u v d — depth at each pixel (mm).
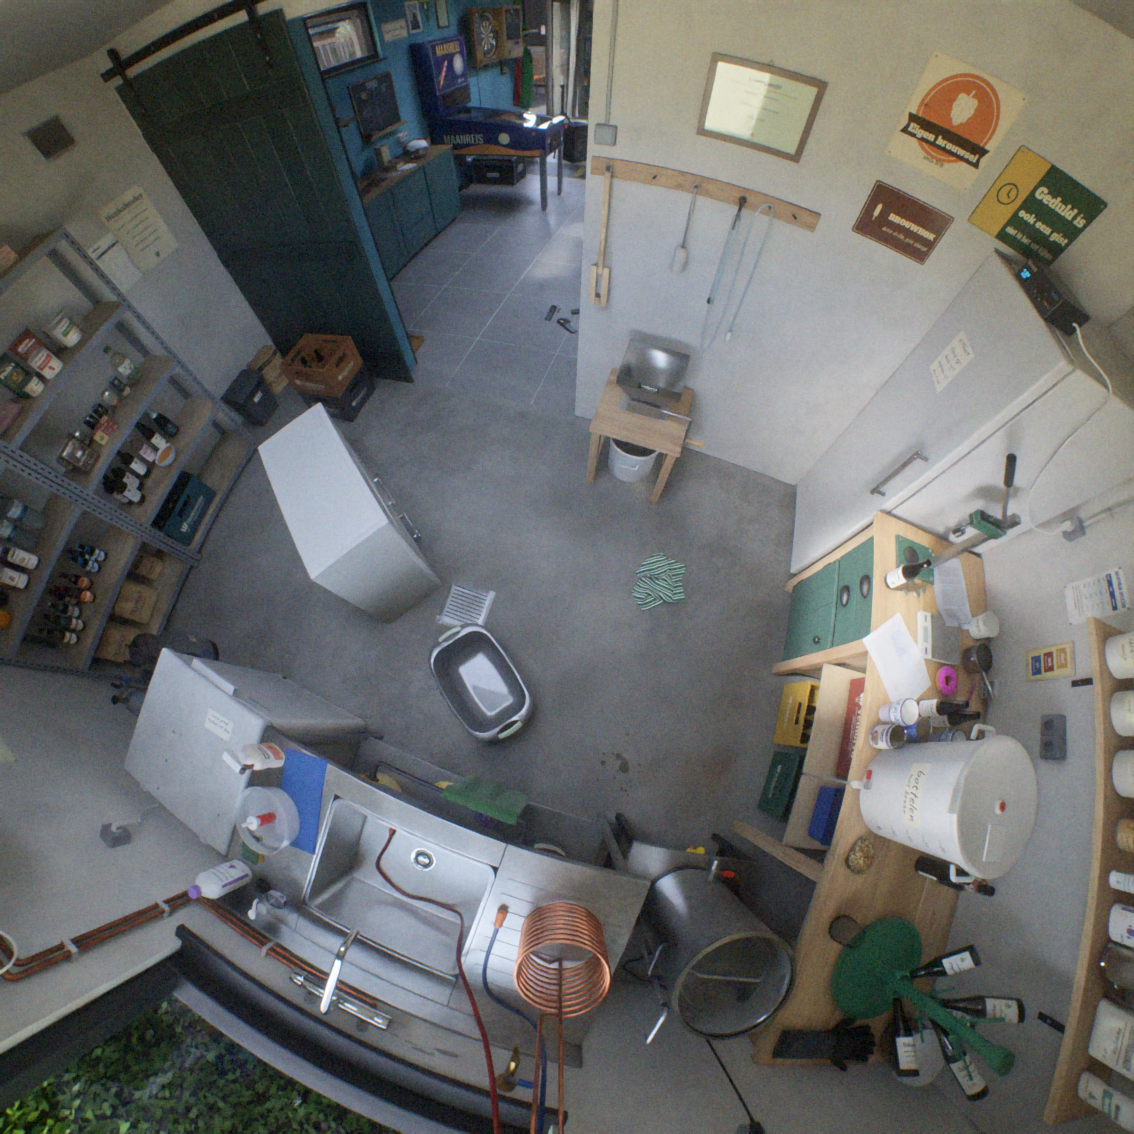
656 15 573
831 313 1261
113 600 1502
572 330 2737
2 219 632
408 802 962
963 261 819
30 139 574
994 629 1036
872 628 1165
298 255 1631
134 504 1681
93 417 1301
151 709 1010
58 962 302
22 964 248
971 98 448
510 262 3118
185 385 1919
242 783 956
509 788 1734
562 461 2343
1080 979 295
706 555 2148
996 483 931
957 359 927
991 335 767
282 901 787
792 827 1238
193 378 1680
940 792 654
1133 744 463
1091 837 487
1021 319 648
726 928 748
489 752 1794
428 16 1915
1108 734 482
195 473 2229
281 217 1416
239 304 2068
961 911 740
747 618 2025
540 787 1738
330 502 1398
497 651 1860
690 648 1974
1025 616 955
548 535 2182
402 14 1725
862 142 686
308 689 1867
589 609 2044
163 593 1924
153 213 1223
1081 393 549
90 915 432
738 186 969
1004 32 302
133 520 1554
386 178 2373
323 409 1562
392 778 1563
